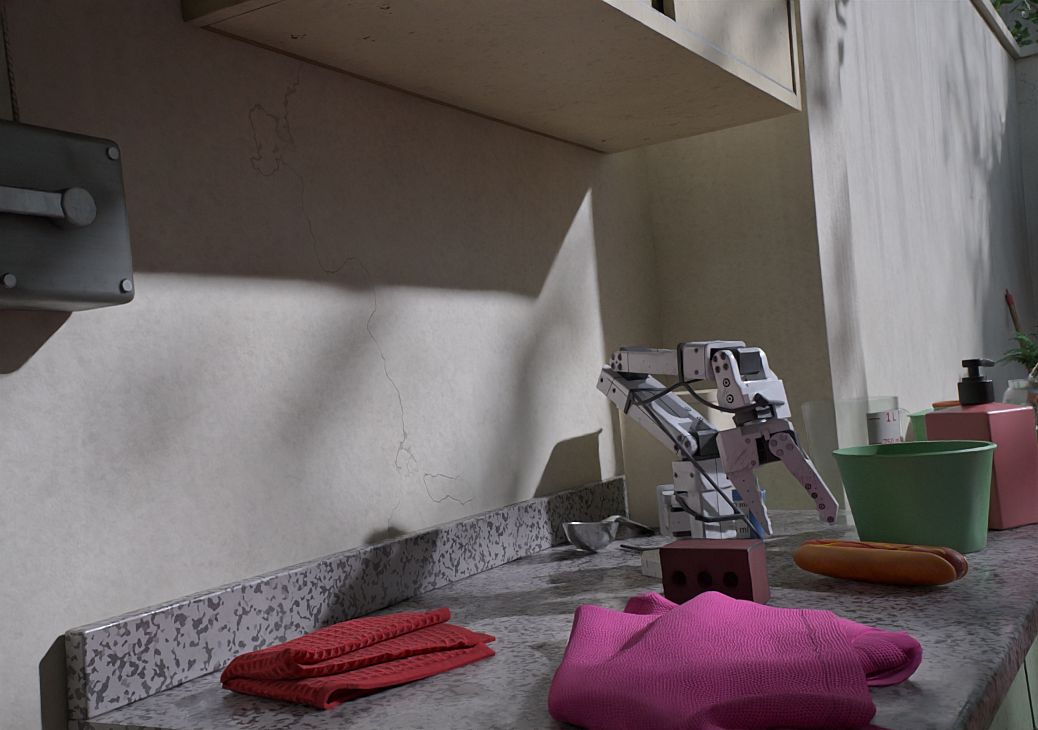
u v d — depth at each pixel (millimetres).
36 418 776
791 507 1630
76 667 771
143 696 806
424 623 853
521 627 908
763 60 1344
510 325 1331
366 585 1024
